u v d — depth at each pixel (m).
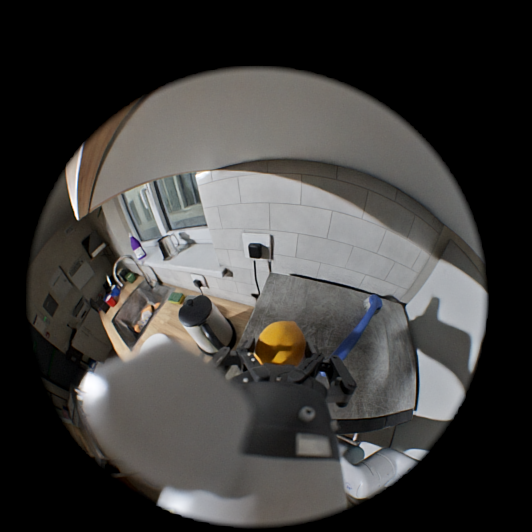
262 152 0.120
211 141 0.058
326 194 0.197
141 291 0.858
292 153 0.118
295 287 0.320
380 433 0.115
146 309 0.811
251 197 0.260
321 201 0.214
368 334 0.213
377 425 0.085
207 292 0.681
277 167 0.186
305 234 0.291
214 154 0.100
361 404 0.127
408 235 0.147
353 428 0.102
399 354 0.160
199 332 0.354
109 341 1.256
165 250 0.555
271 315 0.273
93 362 0.875
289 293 0.308
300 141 0.066
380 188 0.122
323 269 0.346
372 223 0.191
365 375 0.161
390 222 0.161
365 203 0.168
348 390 0.068
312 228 0.272
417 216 0.099
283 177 0.201
